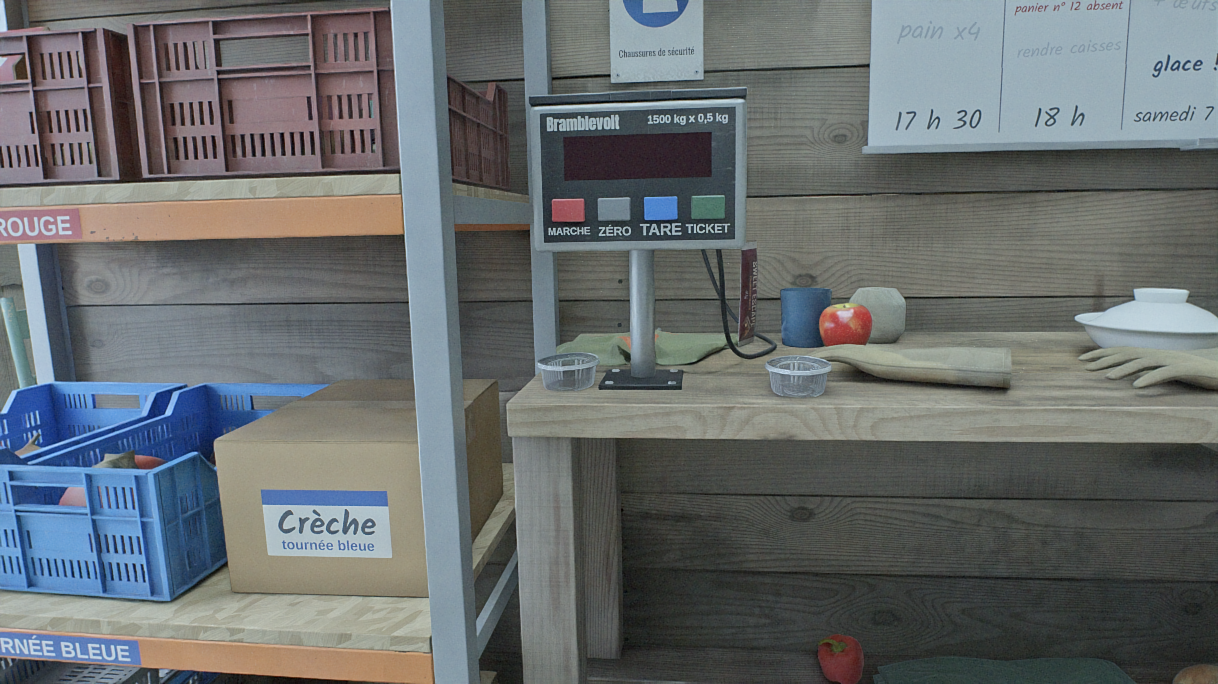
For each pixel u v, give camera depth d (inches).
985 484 52.97
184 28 30.90
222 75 30.90
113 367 59.07
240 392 54.32
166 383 54.95
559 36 51.06
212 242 56.32
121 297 57.92
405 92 28.59
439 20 28.93
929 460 53.13
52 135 32.51
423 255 29.58
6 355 119.15
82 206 30.86
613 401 33.01
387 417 38.93
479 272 54.42
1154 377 31.64
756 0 49.29
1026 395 32.48
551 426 33.08
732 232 33.82
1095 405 30.48
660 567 56.72
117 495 36.55
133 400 59.35
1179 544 52.14
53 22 54.84
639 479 55.74
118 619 34.19
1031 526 53.09
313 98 30.93
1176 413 30.05
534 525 34.78
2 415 52.15
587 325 54.24
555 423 33.04
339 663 33.12
